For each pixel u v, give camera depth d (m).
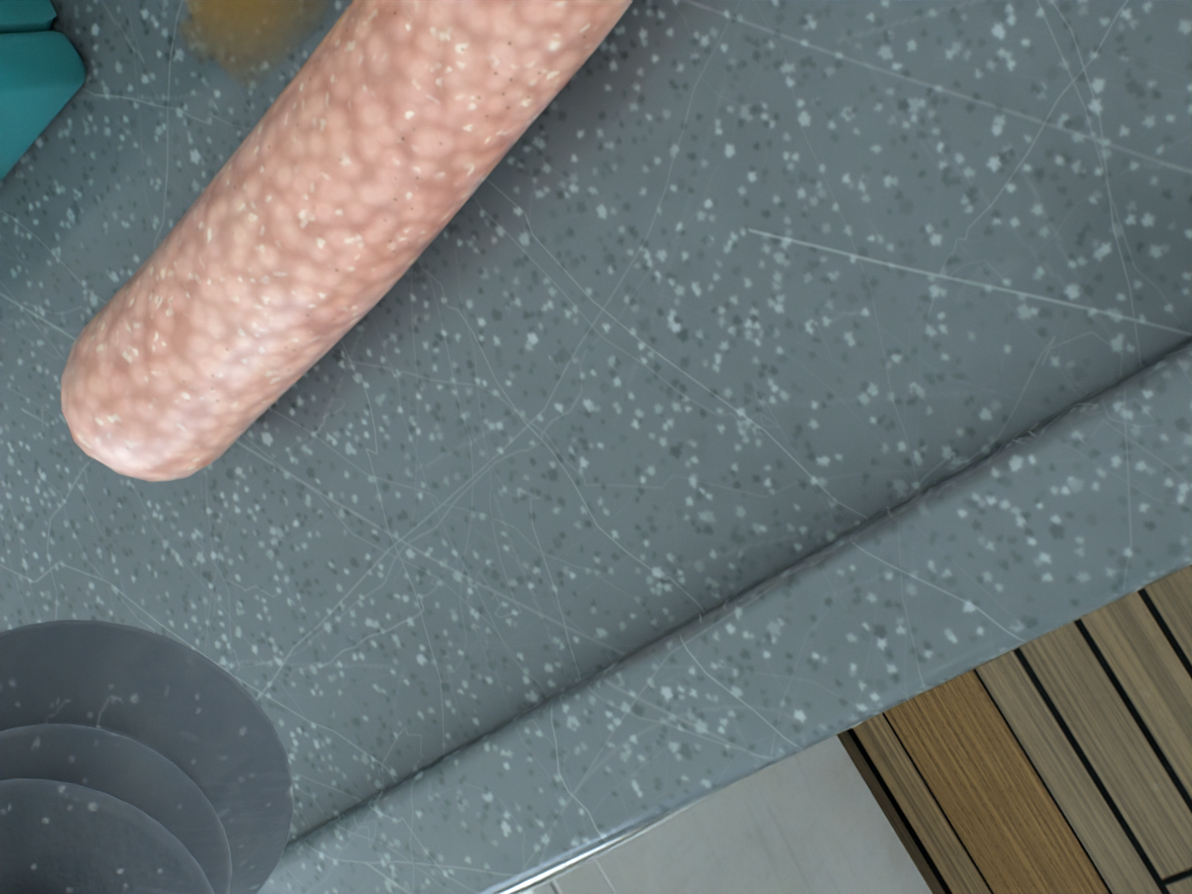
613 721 0.237
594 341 0.235
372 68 0.211
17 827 0.093
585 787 0.242
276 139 0.223
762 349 0.222
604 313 0.233
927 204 0.206
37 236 0.285
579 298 0.234
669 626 0.239
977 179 0.202
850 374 0.217
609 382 0.235
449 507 0.254
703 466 0.231
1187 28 0.187
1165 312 0.195
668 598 0.238
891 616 0.211
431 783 0.257
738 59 0.214
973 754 1.240
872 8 0.204
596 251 0.231
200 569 0.284
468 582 0.256
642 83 0.222
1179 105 0.189
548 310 0.237
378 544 0.263
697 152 0.220
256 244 0.227
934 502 0.205
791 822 1.161
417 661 0.264
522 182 0.234
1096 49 0.192
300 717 0.280
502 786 0.250
